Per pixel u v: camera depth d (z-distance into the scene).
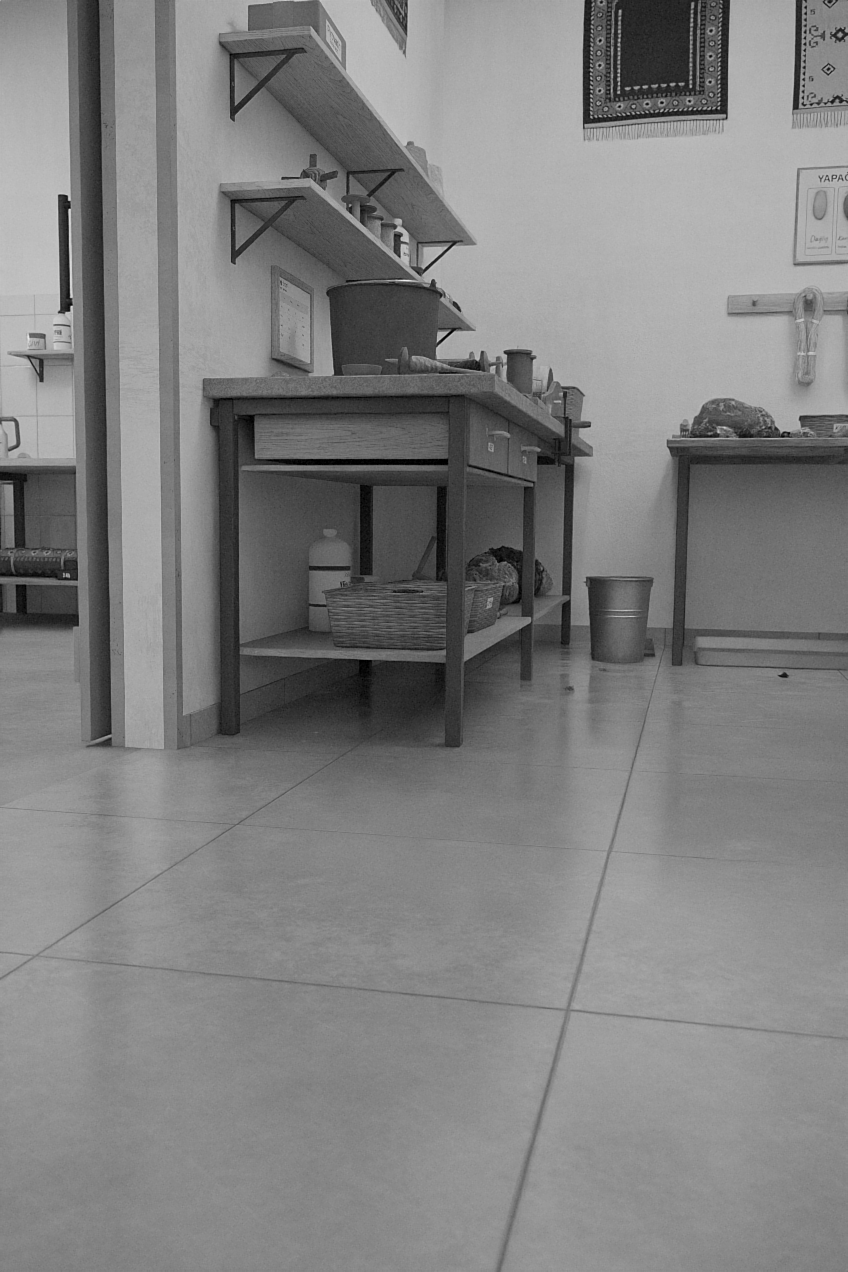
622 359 4.760
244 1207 0.848
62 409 5.923
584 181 4.725
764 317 4.624
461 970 1.301
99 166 2.493
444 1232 0.821
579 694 3.404
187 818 1.947
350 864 1.697
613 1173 0.898
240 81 2.741
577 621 4.906
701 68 4.574
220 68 2.627
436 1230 0.823
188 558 2.549
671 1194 0.871
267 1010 1.189
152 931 1.413
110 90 2.410
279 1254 0.795
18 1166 0.899
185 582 2.538
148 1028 1.144
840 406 4.595
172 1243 0.805
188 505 2.540
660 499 4.782
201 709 2.627
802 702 3.297
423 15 4.443
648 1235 0.820
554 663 4.148
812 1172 0.902
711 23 4.550
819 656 4.043
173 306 2.432
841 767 2.416
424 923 1.452
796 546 4.683
